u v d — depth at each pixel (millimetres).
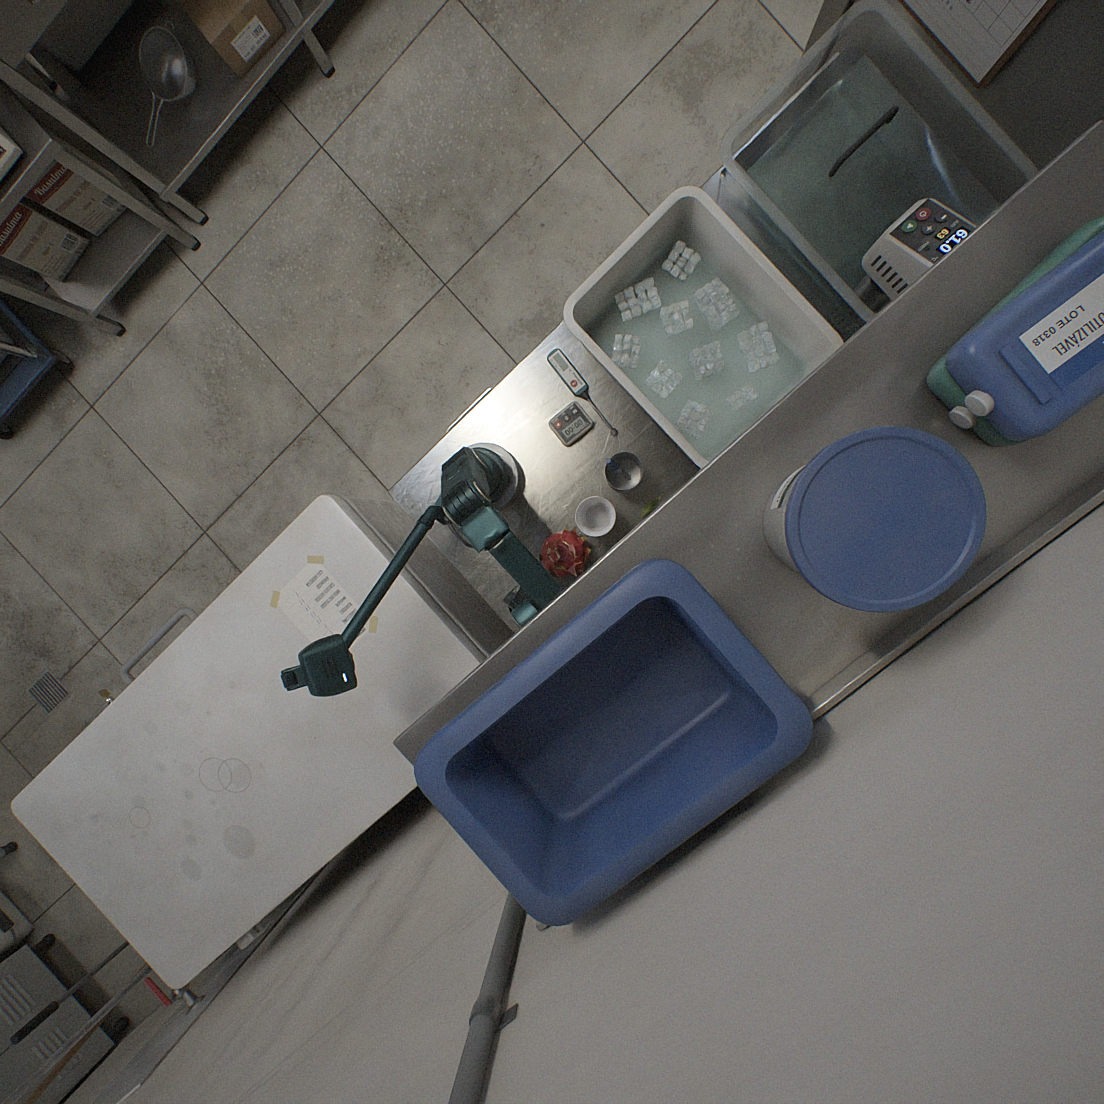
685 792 478
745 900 404
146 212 1970
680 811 463
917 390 514
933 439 396
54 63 1993
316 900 1772
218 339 2240
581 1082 377
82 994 2601
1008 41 929
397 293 2145
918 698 448
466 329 2129
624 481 1273
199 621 1414
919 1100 238
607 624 454
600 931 503
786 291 1044
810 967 323
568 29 1994
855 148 948
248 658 1409
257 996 1282
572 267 2066
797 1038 296
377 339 2170
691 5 1945
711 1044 329
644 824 483
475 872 883
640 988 408
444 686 1359
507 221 2078
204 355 2252
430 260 2120
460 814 484
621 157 2013
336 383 2204
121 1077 1685
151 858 1494
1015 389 444
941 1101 233
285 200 2159
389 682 1374
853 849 370
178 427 2293
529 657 467
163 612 2378
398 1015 665
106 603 2404
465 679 587
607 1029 399
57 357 2175
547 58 2010
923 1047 252
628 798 539
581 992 453
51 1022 2359
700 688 557
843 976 305
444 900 881
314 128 2122
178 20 1932
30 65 2114
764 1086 288
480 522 876
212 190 2186
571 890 481
